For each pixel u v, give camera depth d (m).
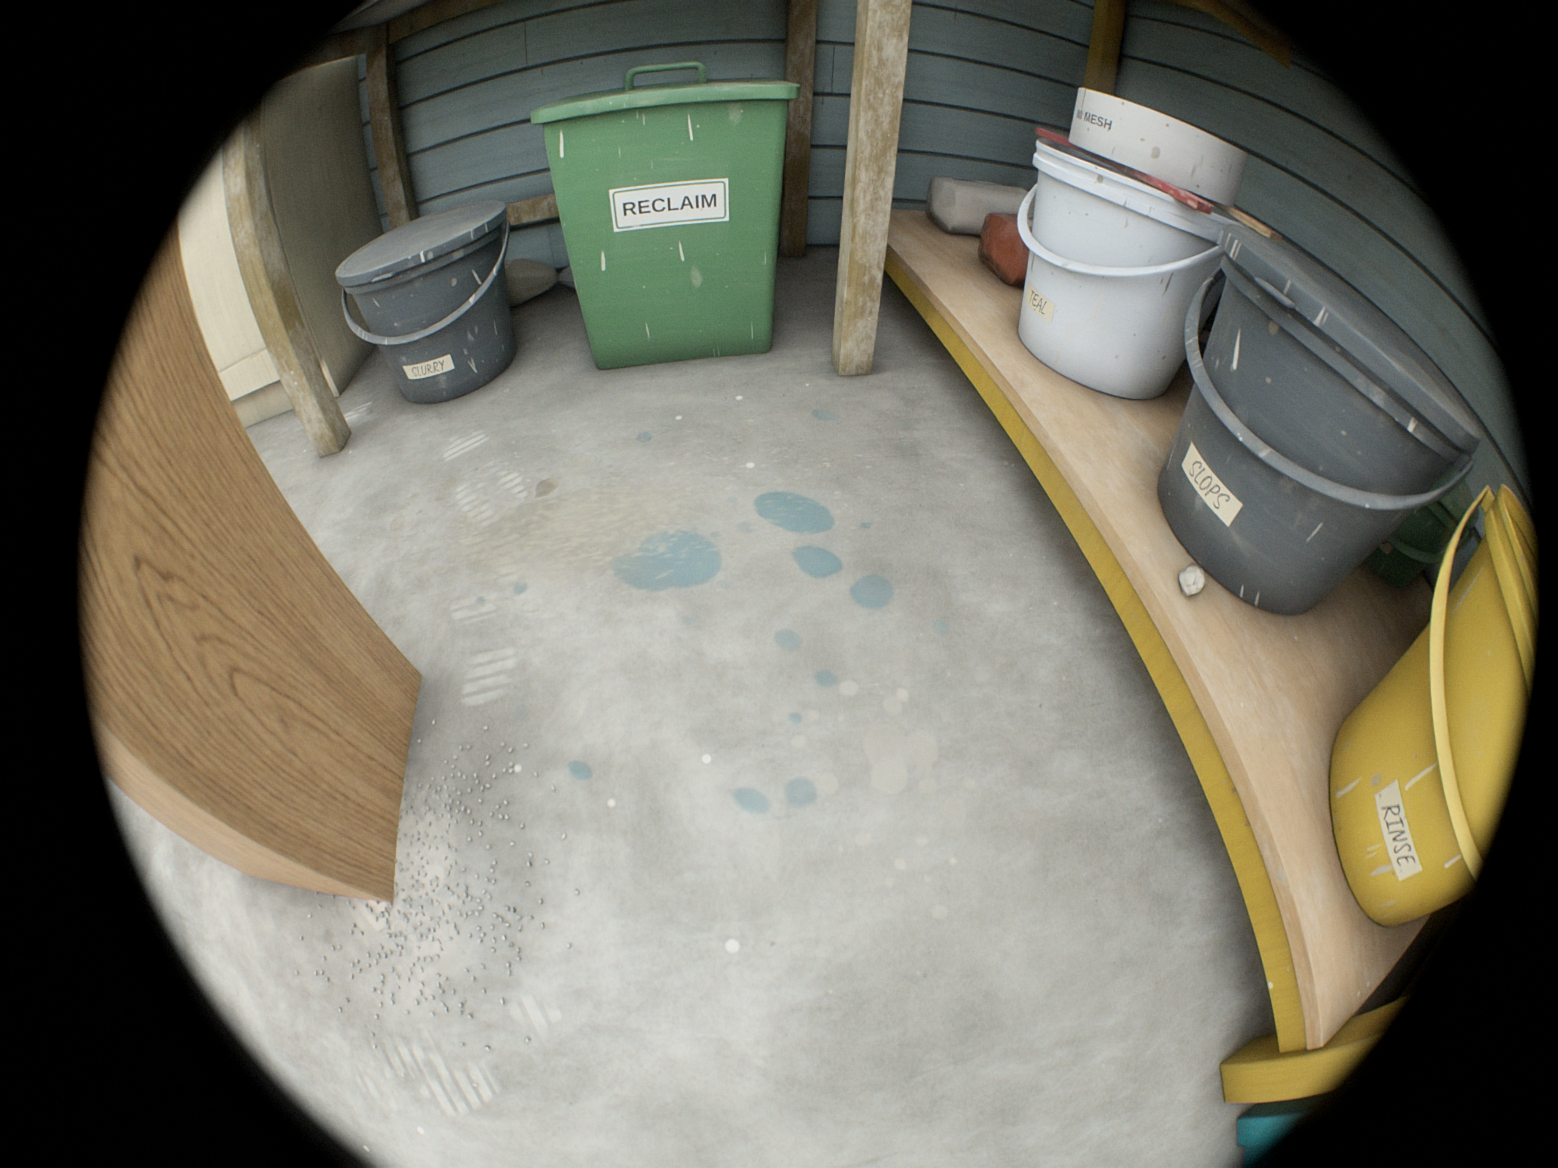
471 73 0.663
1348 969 0.201
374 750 0.370
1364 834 0.236
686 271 0.701
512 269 0.911
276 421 0.753
